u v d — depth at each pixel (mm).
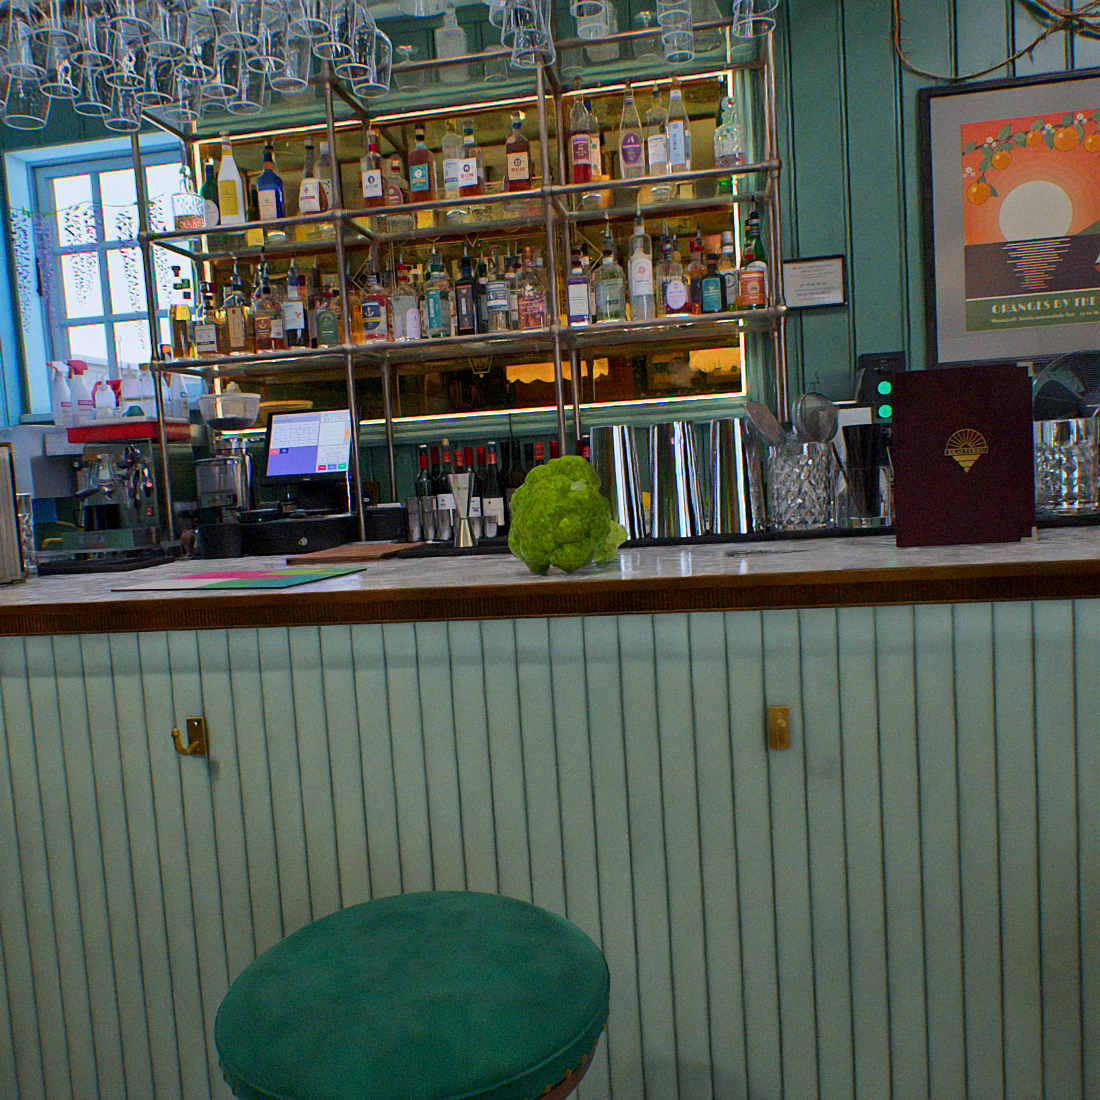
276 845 1294
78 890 1353
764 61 3213
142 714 1308
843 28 3271
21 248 3794
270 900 1298
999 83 3174
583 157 3092
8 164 3850
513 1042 759
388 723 1249
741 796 1176
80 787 1332
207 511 3819
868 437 1474
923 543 1272
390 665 1239
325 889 1282
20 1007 1381
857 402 3002
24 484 3672
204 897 1314
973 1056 1156
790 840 1170
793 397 3396
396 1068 732
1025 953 1134
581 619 1194
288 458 3483
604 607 1119
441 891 1012
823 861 1165
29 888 1361
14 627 1255
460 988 815
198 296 3665
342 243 3194
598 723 1198
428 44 3512
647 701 1185
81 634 1314
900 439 1265
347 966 866
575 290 3104
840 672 1145
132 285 3732
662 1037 1220
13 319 3886
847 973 1174
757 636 1156
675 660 1174
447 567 1396
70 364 3704
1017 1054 1146
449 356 3519
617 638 1188
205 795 1301
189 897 1321
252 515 3245
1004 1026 1149
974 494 1258
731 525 1531
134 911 1338
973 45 3198
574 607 1125
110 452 3383
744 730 1168
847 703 1144
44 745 1336
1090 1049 1132
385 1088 721
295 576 1373
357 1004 800
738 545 1450
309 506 3477
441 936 913
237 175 3328
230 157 3325
